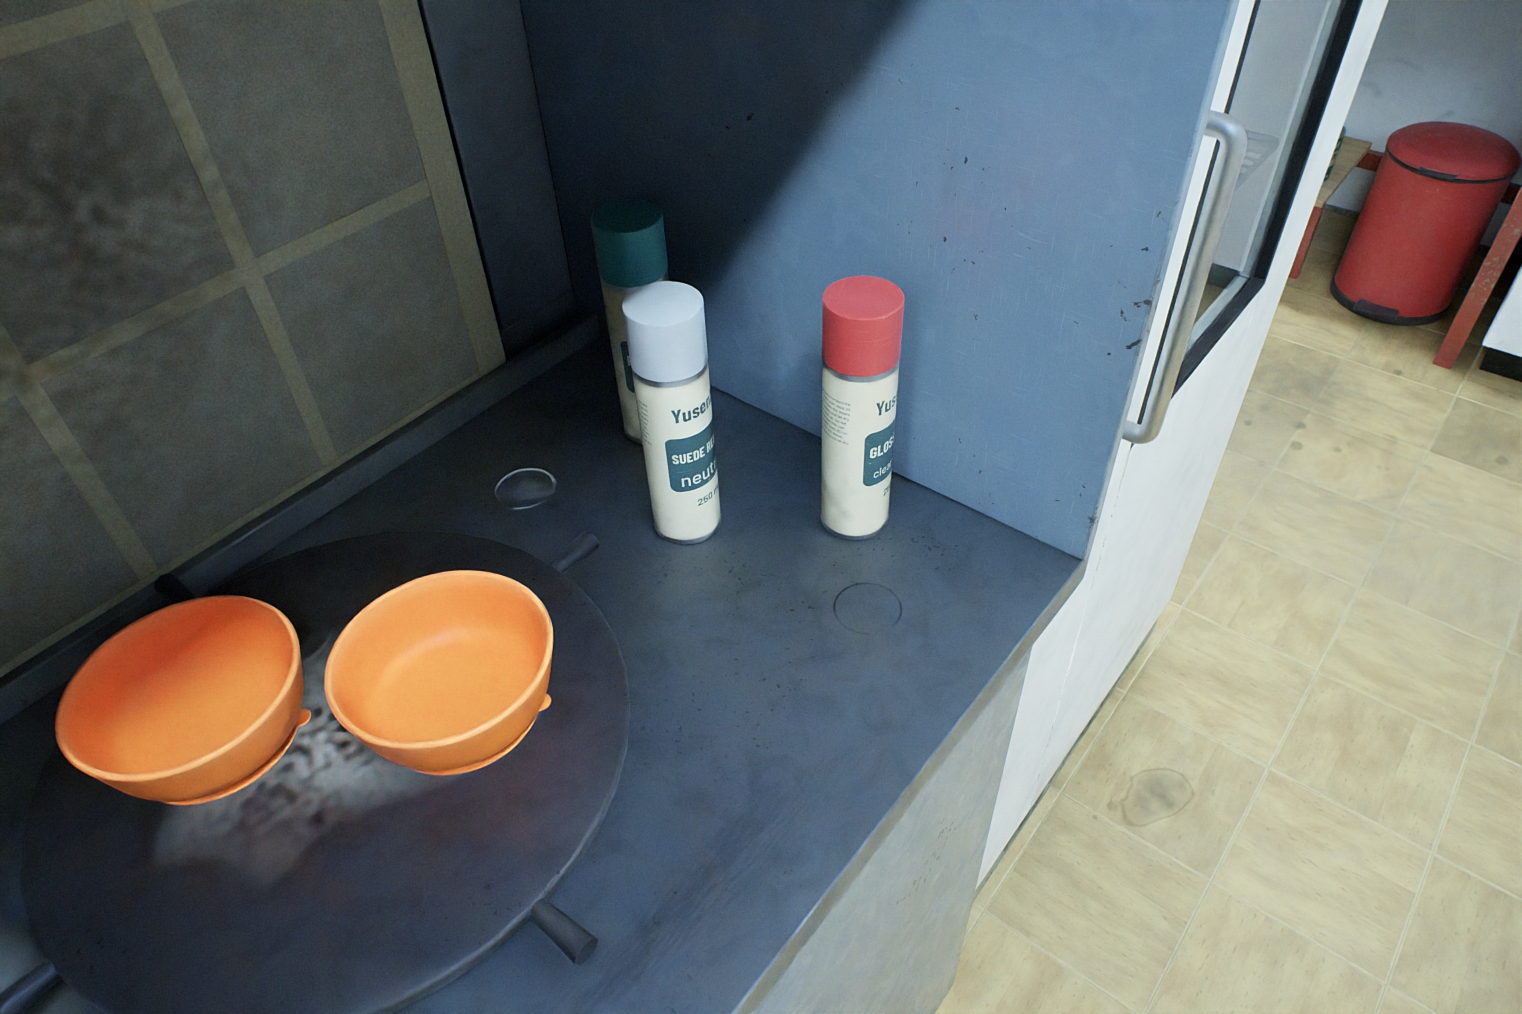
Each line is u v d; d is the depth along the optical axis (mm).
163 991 496
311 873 538
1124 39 525
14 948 565
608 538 781
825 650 697
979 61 581
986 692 677
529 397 913
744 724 656
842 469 725
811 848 593
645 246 736
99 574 698
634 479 829
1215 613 1869
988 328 684
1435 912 1461
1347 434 2217
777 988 656
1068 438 693
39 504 648
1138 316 608
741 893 575
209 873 539
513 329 928
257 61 641
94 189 599
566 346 948
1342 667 1773
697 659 695
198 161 637
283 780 579
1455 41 2541
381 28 695
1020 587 733
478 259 842
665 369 661
